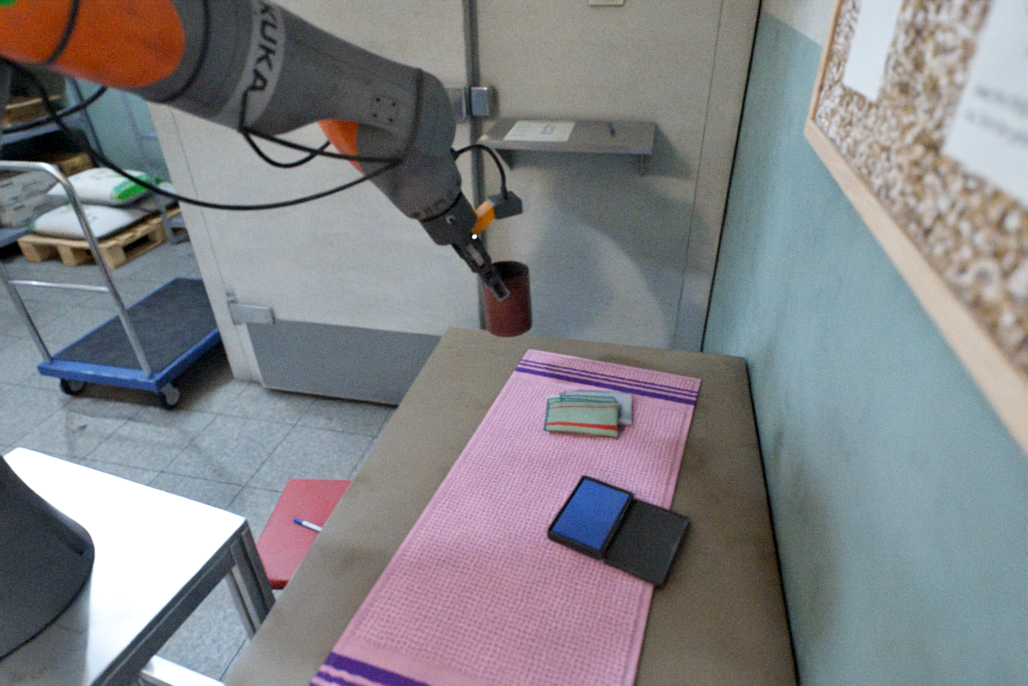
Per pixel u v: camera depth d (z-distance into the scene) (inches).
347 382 85.23
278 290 79.62
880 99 20.26
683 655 24.45
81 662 27.12
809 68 32.99
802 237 30.63
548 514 30.69
